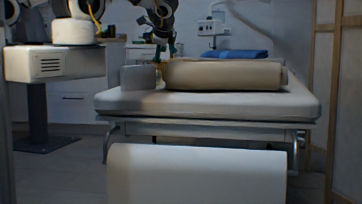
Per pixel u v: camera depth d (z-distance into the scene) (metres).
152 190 1.096
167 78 1.223
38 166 2.695
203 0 3.649
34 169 2.633
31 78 0.849
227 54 2.503
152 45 3.349
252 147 3.172
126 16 3.813
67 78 0.927
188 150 1.098
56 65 0.897
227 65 1.216
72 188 2.294
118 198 1.120
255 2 3.563
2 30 0.889
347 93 1.620
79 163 2.761
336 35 1.654
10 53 0.872
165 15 1.180
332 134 1.709
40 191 2.248
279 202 1.031
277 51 3.593
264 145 3.234
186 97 1.167
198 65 1.223
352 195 1.620
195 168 1.064
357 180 1.588
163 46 1.343
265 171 1.029
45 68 0.874
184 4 3.688
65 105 3.527
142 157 1.099
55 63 0.894
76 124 3.613
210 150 1.091
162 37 1.245
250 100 1.127
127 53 3.413
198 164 1.065
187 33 3.726
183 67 1.224
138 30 3.812
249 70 1.203
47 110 3.569
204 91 1.272
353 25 1.558
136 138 3.466
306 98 1.113
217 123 1.159
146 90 1.276
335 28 1.685
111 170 1.110
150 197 1.100
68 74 0.928
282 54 3.589
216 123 1.160
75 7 0.913
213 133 1.218
